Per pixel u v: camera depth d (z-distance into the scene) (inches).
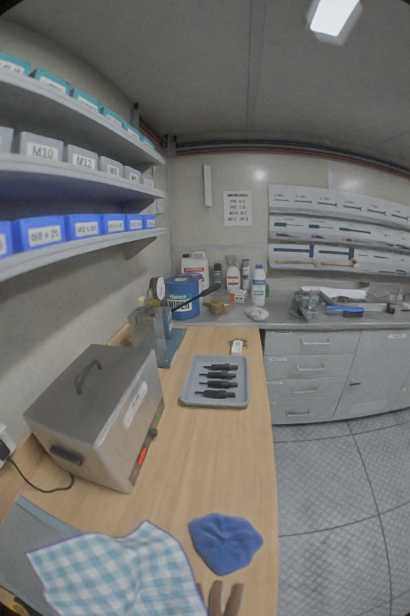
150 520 11.33
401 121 23.14
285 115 36.98
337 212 53.65
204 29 11.32
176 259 65.58
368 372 46.43
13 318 14.85
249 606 4.17
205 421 21.86
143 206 33.25
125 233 22.55
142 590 5.14
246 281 62.24
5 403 12.66
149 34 11.11
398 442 42.10
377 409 50.75
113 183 18.74
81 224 16.06
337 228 55.73
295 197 54.32
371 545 18.04
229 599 4.95
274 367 48.37
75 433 10.92
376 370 45.99
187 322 45.51
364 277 60.26
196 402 23.11
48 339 19.58
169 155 52.19
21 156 7.56
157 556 7.92
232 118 41.00
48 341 19.57
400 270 54.06
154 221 32.89
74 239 15.50
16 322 15.21
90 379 16.22
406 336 41.59
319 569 17.37
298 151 48.87
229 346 36.26
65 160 12.66
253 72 21.52
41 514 7.38
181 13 7.83
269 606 3.92
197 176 55.73
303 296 42.41
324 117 34.11
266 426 20.70
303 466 44.31
